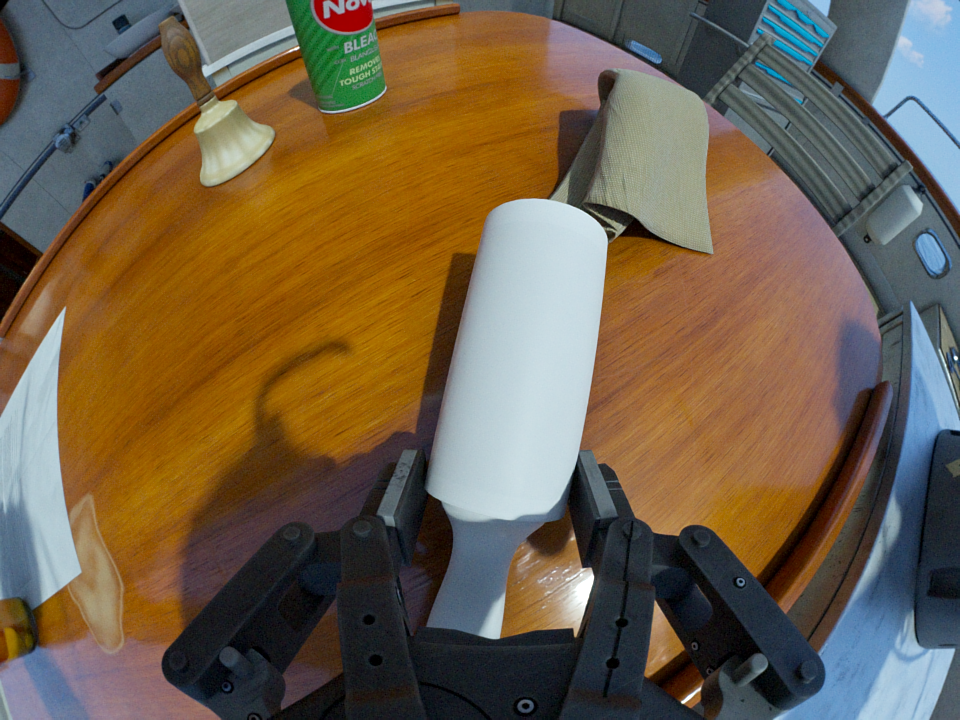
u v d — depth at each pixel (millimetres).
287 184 196
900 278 903
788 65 306
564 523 136
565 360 100
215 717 83
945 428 115
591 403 152
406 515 93
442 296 167
